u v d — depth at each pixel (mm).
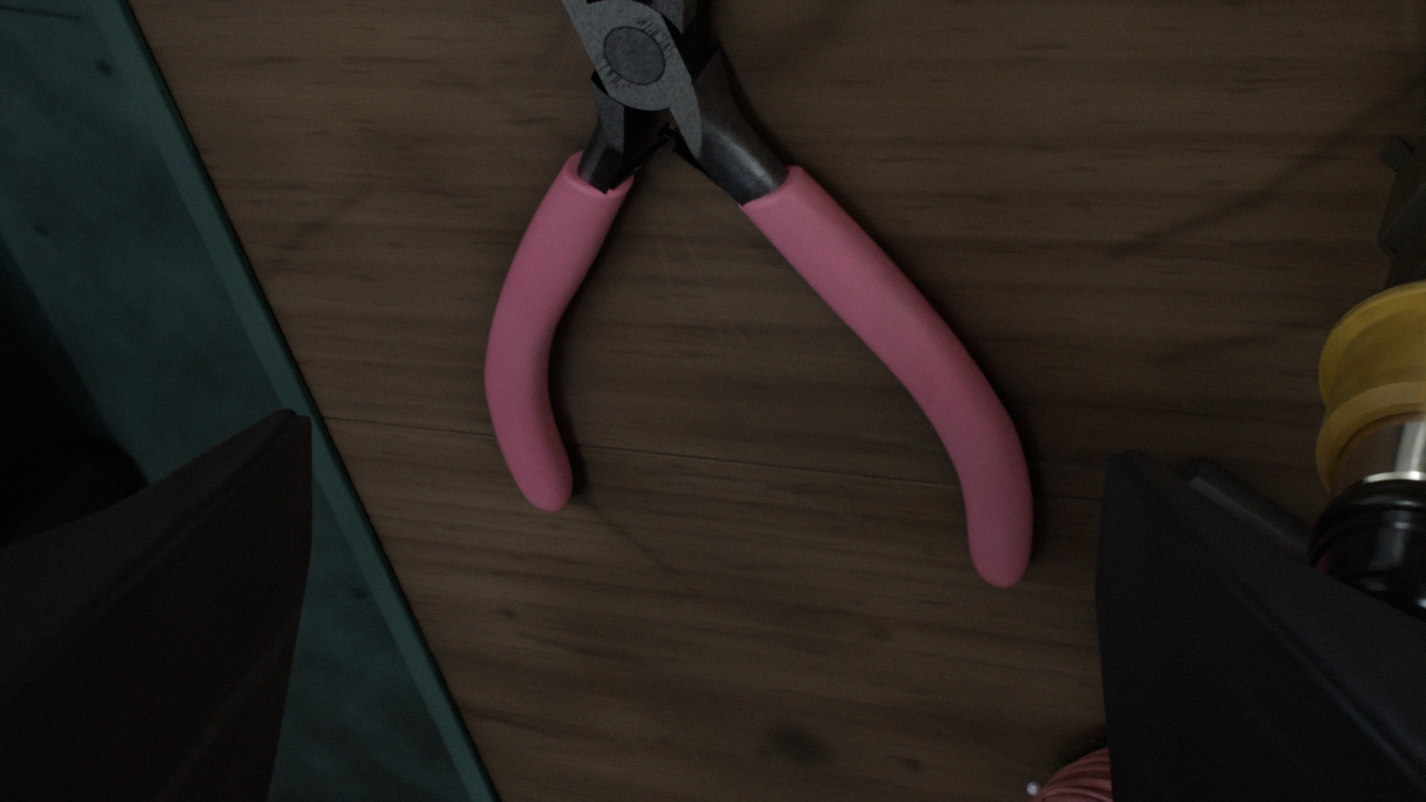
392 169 267
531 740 352
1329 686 105
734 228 249
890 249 241
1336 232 214
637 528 298
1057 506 259
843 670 301
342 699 365
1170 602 132
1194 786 126
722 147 230
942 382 241
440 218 270
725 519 288
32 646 100
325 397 308
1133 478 145
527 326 264
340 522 326
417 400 299
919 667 293
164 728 118
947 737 302
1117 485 148
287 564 145
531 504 305
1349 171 208
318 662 360
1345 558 142
